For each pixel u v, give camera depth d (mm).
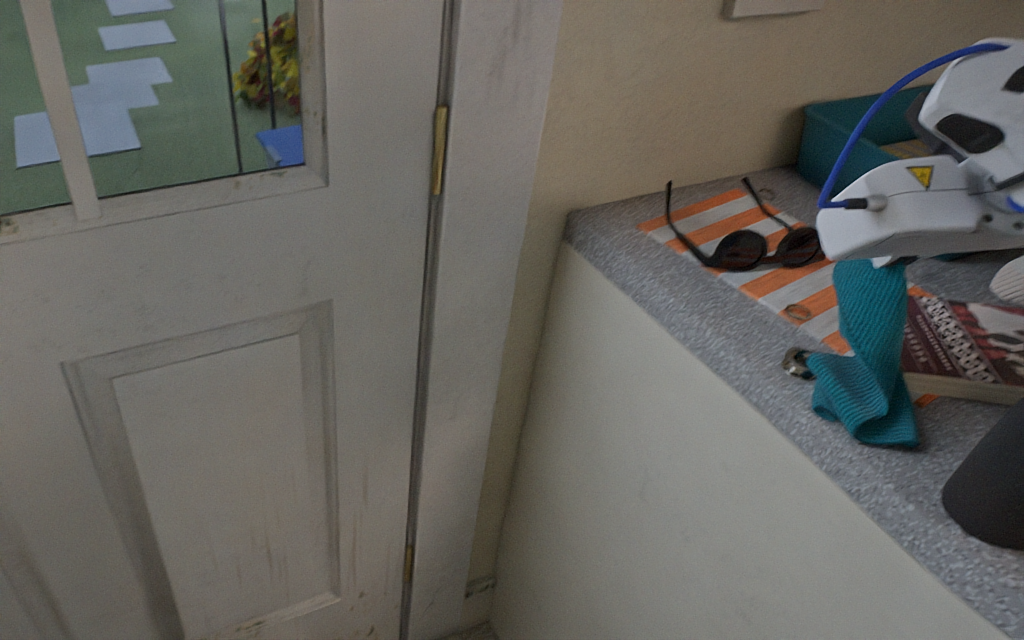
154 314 744
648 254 801
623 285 809
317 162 717
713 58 821
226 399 855
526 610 1261
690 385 748
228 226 715
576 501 1015
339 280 808
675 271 776
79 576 938
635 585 928
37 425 772
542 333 992
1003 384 605
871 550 583
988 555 504
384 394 952
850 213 495
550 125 791
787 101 908
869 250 510
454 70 691
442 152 744
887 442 578
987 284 764
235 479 944
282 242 749
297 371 871
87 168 636
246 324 812
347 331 859
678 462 794
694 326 723
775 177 945
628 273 797
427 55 687
